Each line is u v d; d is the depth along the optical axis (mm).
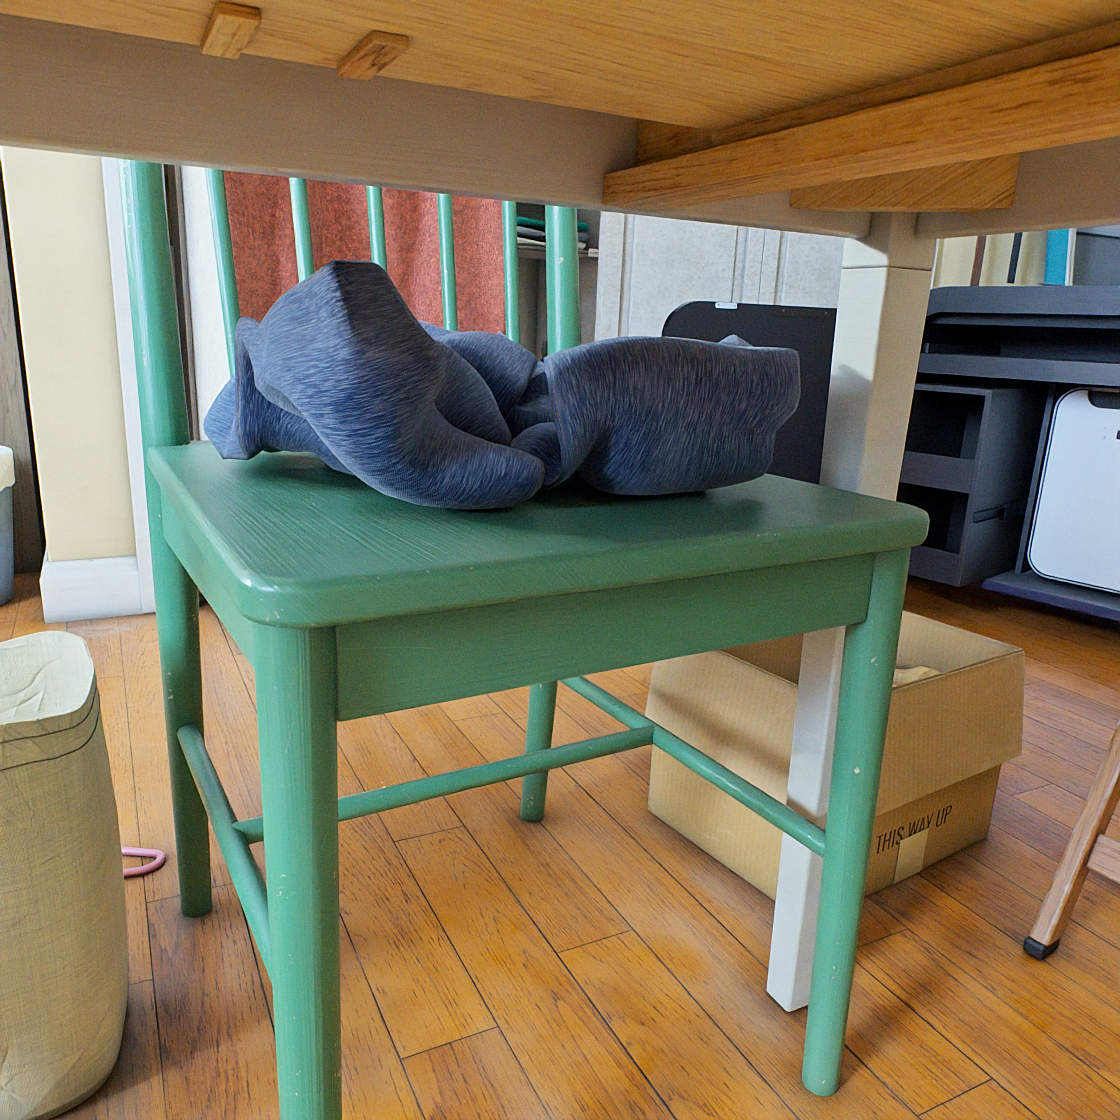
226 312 711
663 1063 702
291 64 416
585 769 1162
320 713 389
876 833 899
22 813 566
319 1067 432
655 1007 759
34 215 1458
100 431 1583
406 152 449
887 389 613
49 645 678
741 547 476
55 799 583
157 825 996
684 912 885
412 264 857
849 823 617
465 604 399
